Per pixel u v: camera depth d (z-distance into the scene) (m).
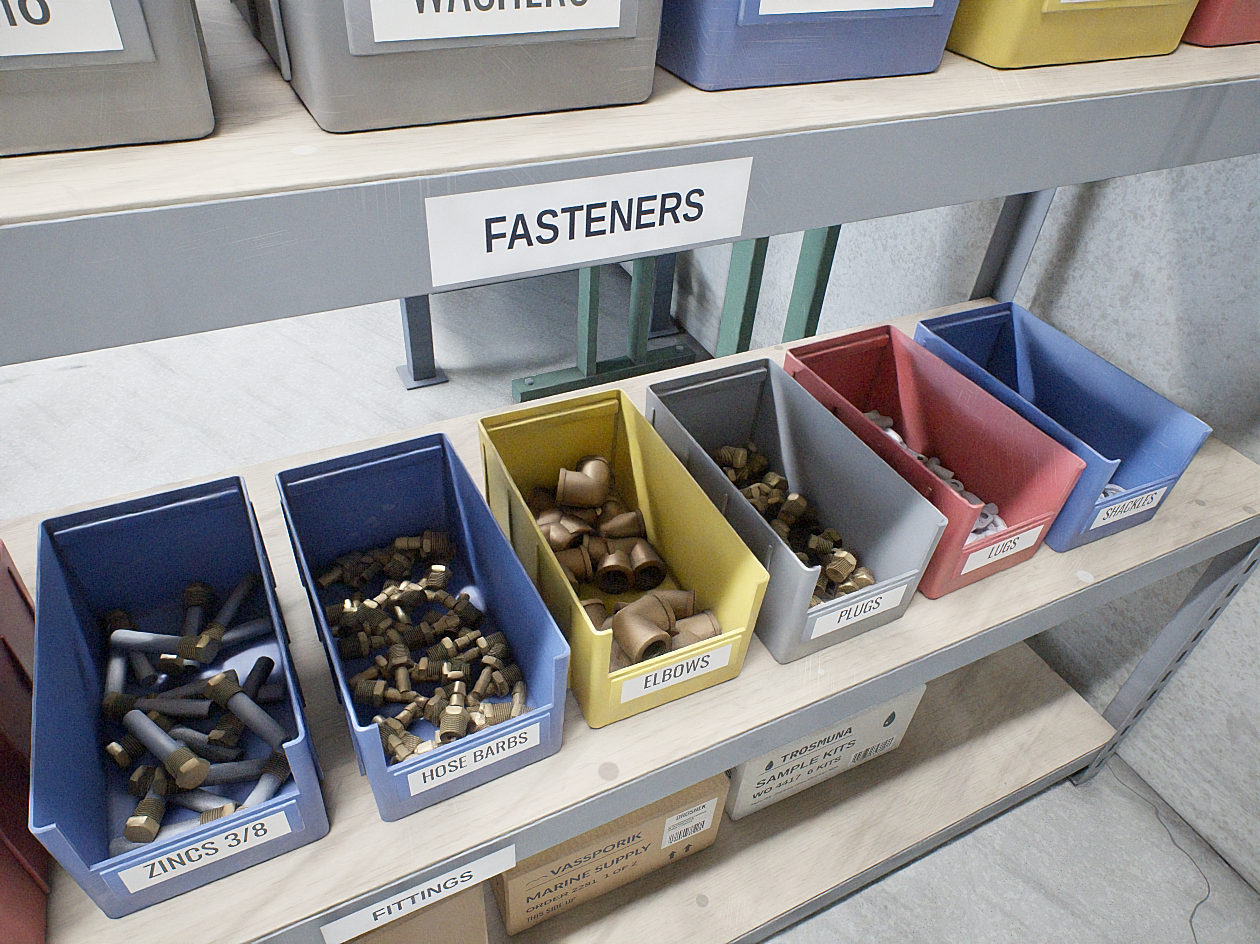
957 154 0.356
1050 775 1.075
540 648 0.564
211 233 0.244
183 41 0.250
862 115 0.328
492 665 0.608
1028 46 0.387
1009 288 1.113
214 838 0.474
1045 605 0.717
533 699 0.608
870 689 0.655
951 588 0.711
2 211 0.223
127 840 0.504
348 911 0.507
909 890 1.049
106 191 0.236
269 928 0.487
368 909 0.508
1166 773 1.145
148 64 0.249
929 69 0.377
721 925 0.909
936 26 0.364
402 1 0.260
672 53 0.348
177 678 0.606
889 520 0.681
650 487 0.714
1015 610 0.708
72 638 0.562
